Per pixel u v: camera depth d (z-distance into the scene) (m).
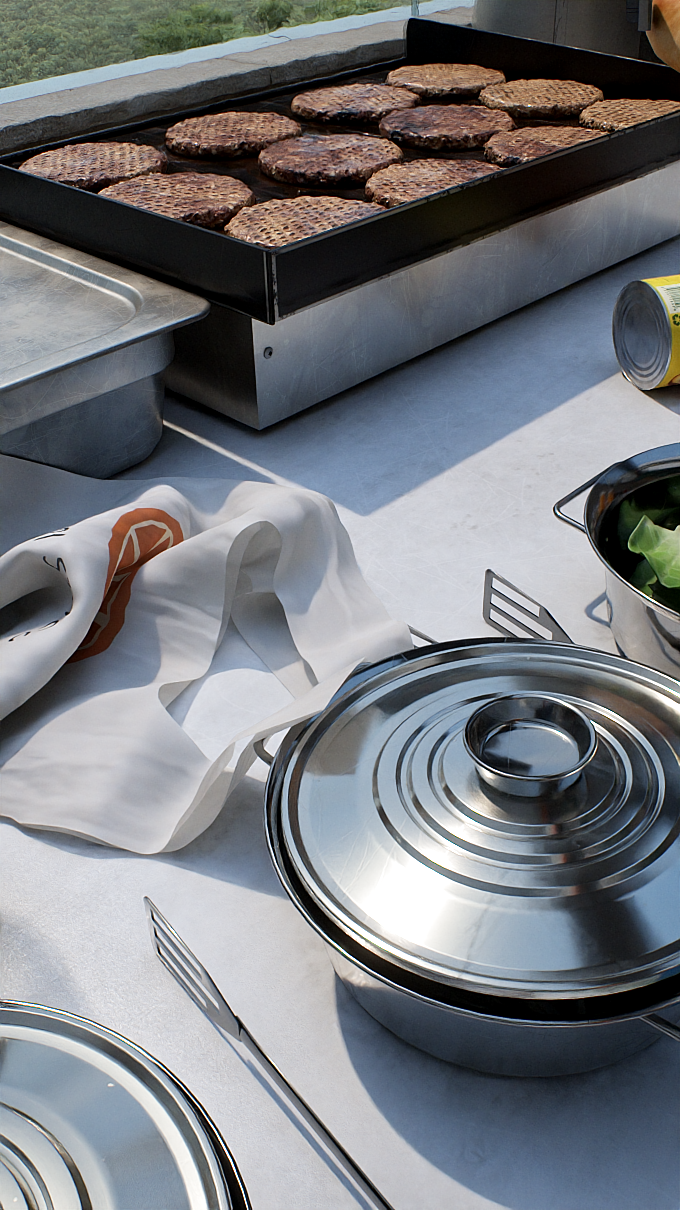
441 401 0.806
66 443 0.678
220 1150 0.303
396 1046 0.399
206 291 0.713
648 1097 0.381
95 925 0.445
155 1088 0.307
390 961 0.347
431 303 0.835
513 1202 0.353
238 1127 0.376
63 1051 0.321
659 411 0.786
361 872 0.374
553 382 0.827
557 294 0.965
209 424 0.786
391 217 0.715
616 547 0.596
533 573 0.632
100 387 0.670
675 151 0.928
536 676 0.449
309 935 0.439
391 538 0.664
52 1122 0.296
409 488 0.710
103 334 0.663
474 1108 0.380
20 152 0.965
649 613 0.519
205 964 0.430
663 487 0.610
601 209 0.947
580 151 0.832
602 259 0.980
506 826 0.374
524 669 0.457
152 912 0.417
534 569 0.635
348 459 0.741
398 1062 0.394
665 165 0.926
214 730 0.535
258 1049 0.380
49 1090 0.306
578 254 0.949
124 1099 0.305
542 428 0.770
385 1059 0.395
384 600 0.615
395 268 0.737
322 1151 0.369
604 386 0.820
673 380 0.790
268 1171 0.364
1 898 0.457
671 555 0.567
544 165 0.808
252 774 0.511
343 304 0.768
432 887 0.363
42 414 0.649
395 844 0.379
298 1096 0.366
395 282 0.797
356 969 0.382
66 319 0.700
